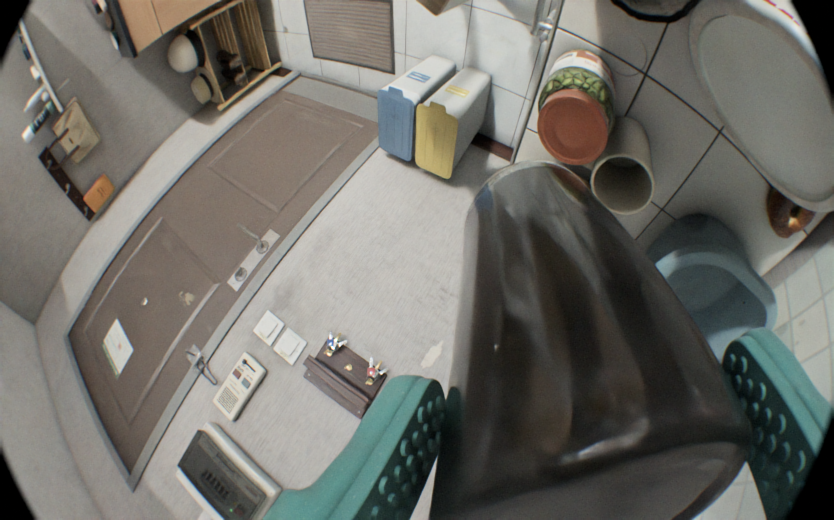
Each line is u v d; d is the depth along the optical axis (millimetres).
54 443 458
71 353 743
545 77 330
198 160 1316
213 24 1259
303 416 796
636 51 232
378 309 972
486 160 1323
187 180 1247
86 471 522
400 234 1113
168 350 848
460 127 1015
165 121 1360
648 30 205
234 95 1514
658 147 292
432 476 729
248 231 1025
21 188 549
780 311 203
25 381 465
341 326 939
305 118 1455
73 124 724
